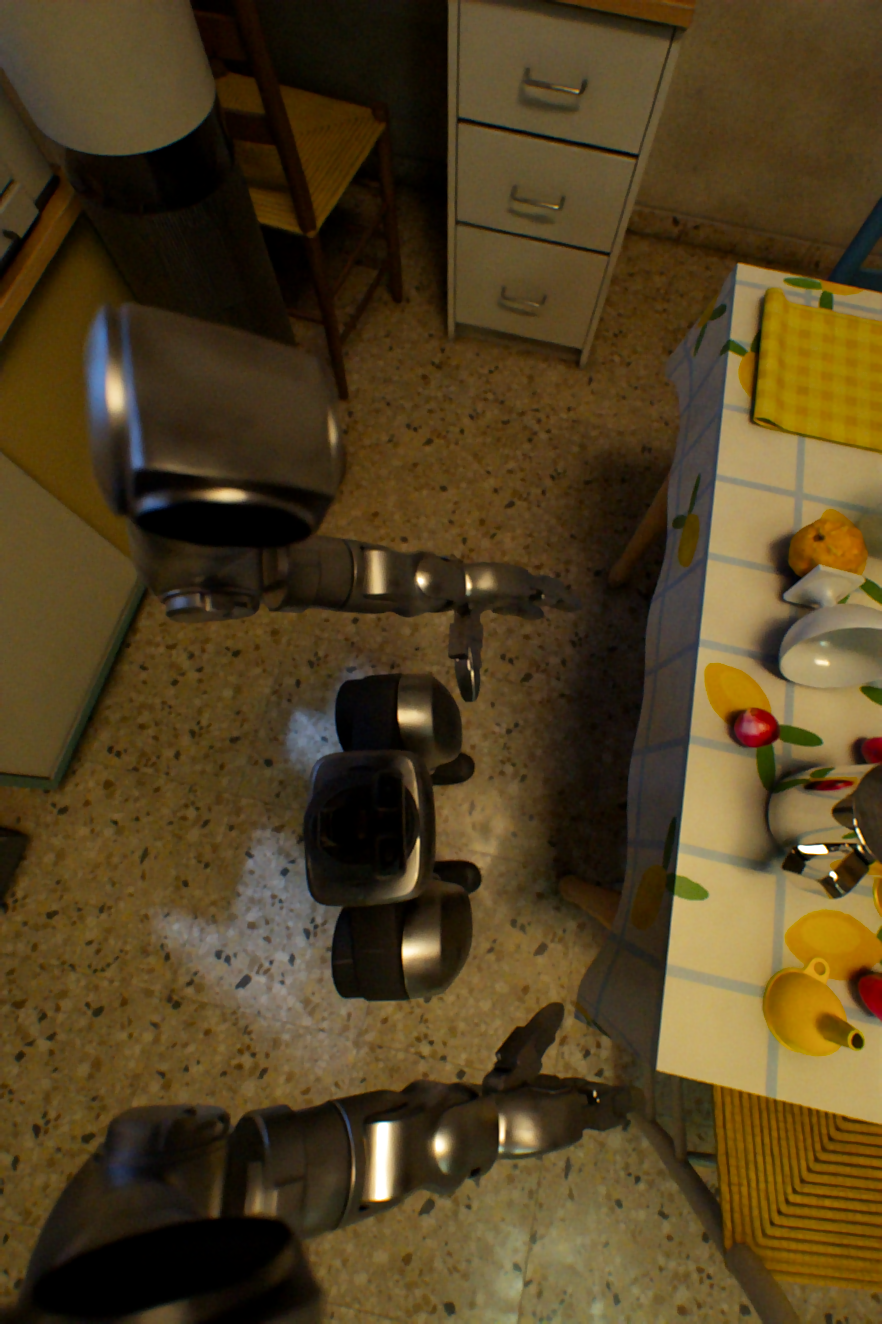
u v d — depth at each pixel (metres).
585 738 1.271
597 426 1.531
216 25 0.814
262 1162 0.289
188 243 0.805
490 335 1.582
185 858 1.156
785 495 0.595
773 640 0.544
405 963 0.485
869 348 0.657
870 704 0.529
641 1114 0.964
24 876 1.131
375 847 0.403
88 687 1.153
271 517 0.183
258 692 1.266
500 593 0.523
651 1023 0.454
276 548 0.382
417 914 0.510
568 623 1.353
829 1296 0.992
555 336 1.504
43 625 1.001
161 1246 0.142
